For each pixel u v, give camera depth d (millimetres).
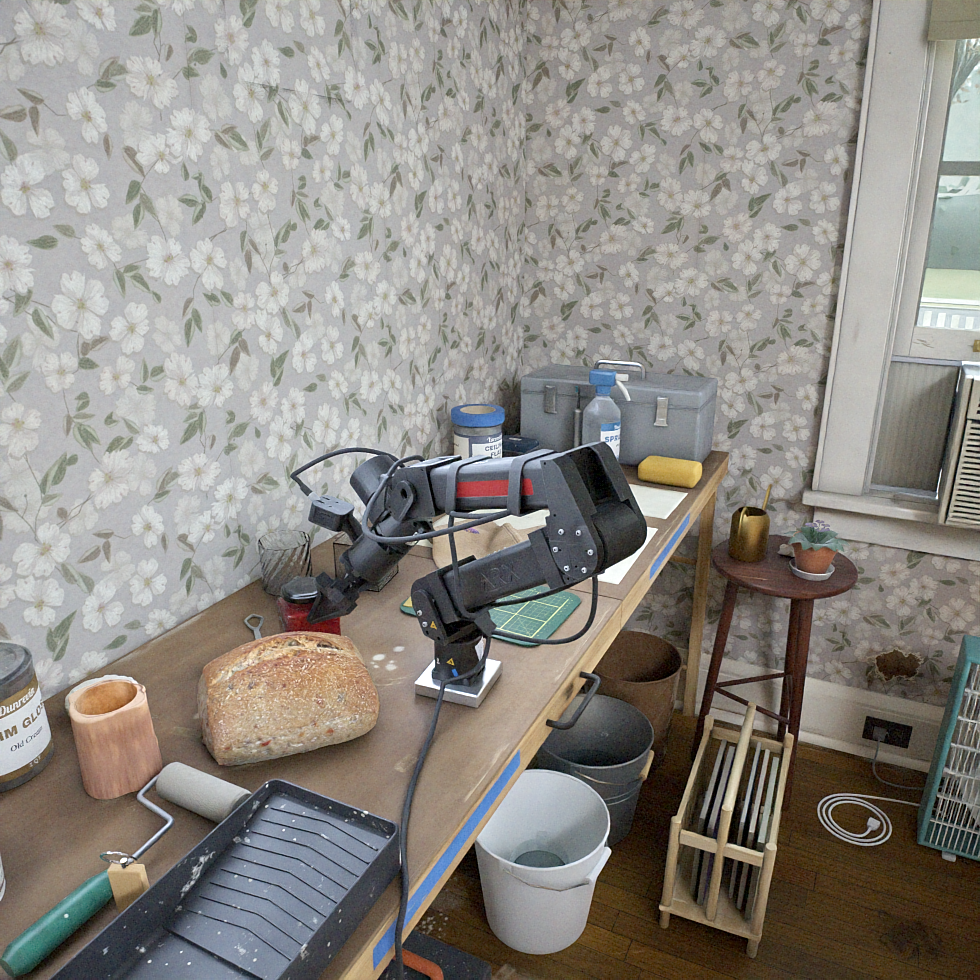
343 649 909
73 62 885
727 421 1974
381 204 1476
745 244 1824
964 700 1912
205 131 1077
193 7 1022
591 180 1941
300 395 1353
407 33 1461
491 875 1448
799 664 1756
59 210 903
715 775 1605
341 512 980
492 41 1754
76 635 1016
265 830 707
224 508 1230
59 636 993
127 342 1020
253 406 1253
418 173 1571
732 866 1623
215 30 1061
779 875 1673
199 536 1190
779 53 1667
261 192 1193
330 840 690
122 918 591
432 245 1662
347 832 696
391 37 1419
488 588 858
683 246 1890
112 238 974
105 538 1036
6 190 842
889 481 1904
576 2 1823
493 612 1156
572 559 738
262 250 1216
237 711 813
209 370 1157
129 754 781
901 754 2009
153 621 1132
